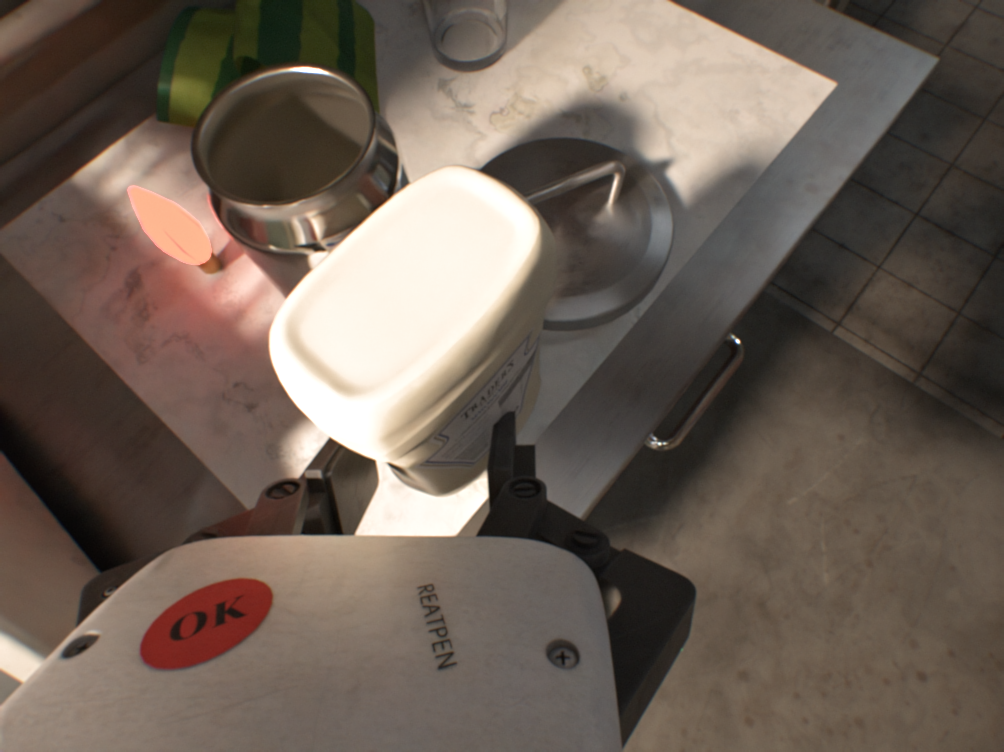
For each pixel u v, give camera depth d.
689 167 0.291
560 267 0.256
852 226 1.257
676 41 0.324
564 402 0.247
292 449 0.246
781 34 0.323
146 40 0.338
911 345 1.148
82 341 0.271
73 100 0.327
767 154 0.292
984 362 1.127
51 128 0.328
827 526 1.027
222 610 0.088
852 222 1.261
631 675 0.092
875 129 0.295
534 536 0.124
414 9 0.344
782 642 0.962
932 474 1.052
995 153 1.311
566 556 0.101
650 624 0.102
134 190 0.223
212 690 0.073
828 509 1.038
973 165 1.301
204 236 0.258
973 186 1.280
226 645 0.080
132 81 0.334
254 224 0.151
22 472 0.248
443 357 0.100
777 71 0.312
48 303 0.280
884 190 1.288
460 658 0.077
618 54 0.322
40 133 0.325
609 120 0.305
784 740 0.911
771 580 0.999
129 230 0.293
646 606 0.106
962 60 1.419
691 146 0.296
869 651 0.951
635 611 0.105
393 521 0.232
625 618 0.103
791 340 1.164
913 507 1.032
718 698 0.936
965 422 1.085
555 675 0.075
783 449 1.083
